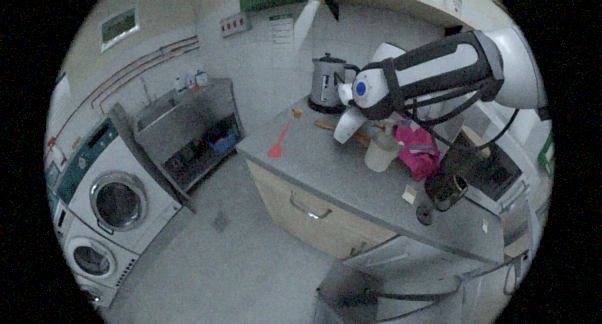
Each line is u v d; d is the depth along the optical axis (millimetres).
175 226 925
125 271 337
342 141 381
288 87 905
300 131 504
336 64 463
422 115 216
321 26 537
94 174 236
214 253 907
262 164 420
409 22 313
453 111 90
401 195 316
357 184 348
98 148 255
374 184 346
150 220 677
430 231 234
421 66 110
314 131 504
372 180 355
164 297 476
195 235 990
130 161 493
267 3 451
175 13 585
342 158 412
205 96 975
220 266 837
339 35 532
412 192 307
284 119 562
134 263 472
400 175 361
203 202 1238
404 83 139
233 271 825
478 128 180
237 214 1179
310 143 459
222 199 1278
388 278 647
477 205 236
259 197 1310
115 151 379
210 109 1076
